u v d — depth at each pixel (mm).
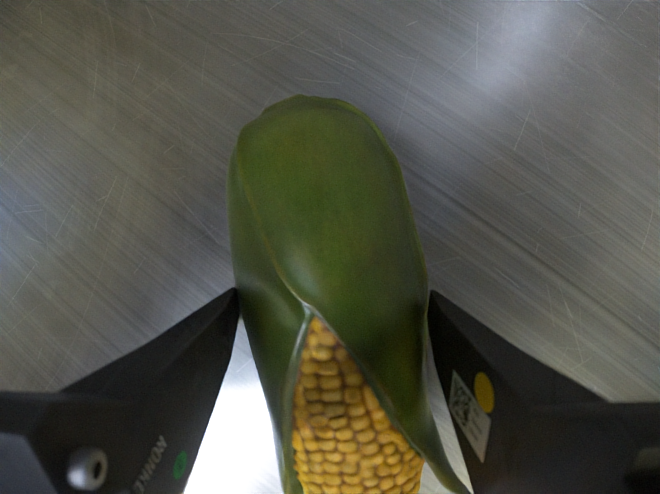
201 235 168
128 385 74
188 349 90
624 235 158
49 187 176
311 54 178
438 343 112
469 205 164
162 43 183
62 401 54
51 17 191
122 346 163
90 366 163
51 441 50
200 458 155
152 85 180
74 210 174
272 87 176
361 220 107
